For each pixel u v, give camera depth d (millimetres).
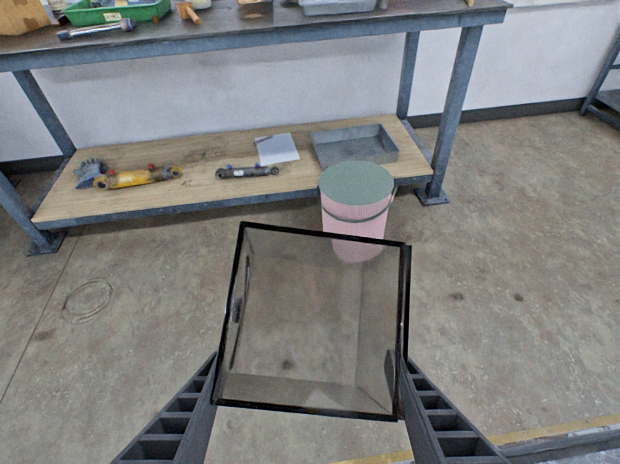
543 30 2056
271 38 1191
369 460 1037
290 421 1125
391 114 2184
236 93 2081
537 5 1955
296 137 2041
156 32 1175
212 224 1814
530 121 2400
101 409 1180
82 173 1813
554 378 1177
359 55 2022
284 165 1841
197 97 2067
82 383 1247
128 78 1944
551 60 2192
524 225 1696
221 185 1744
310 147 1955
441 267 1539
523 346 1263
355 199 1380
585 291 1413
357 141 1968
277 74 2036
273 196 1720
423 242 1650
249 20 1222
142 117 2107
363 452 1053
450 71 2158
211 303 1465
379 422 1110
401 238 1676
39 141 2124
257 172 1747
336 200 1379
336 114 2259
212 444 1089
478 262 1548
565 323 1318
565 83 2315
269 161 1874
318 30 1192
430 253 1599
